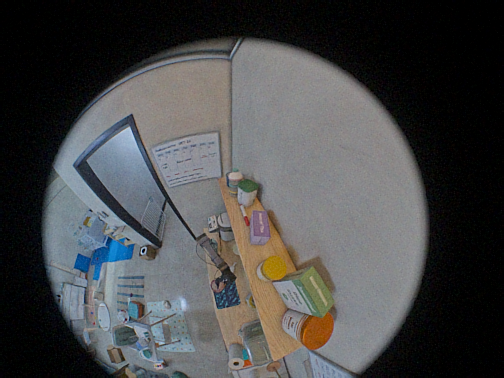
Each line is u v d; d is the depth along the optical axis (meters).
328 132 0.093
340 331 0.095
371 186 0.063
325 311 0.115
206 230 1.147
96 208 0.576
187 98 0.295
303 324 0.135
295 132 0.168
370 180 0.061
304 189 0.225
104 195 0.580
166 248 1.871
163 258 1.741
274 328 0.211
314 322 0.124
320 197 0.183
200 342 0.932
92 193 0.426
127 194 1.138
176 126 0.460
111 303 0.909
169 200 1.036
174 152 0.632
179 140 0.562
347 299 0.113
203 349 0.857
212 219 0.894
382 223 0.055
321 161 0.145
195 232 1.778
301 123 0.136
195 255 1.815
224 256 0.973
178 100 0.286
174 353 0.715
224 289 0.791
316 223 0.213
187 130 0.520
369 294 0.063
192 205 1.234
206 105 0.385
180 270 1.633
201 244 0.626
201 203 1.252
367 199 0.076
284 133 0.204
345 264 0.135
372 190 0.063
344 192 0.120
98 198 0.521
